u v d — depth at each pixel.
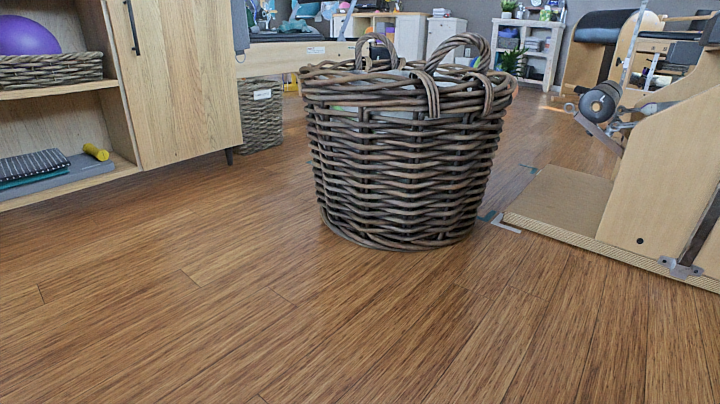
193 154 1.190
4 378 0.480
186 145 1.158
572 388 0.509
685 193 0.681
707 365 0.536
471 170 0.792
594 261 0.832
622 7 3.393
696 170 0.655
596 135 0.854
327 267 0.799
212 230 0.928
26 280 0.694
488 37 4.450
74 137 1.104
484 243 0.904
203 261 0.800
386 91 0.642
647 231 0.757
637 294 0.713
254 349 0.578
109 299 0.661
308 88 0.764
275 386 0.515
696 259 0.706
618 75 2.676
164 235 0.895
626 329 0.619
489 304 0.695
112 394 0.473
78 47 1.029
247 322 0.635
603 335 0.608
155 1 0.919
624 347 0.579
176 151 1.135
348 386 0.521
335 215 0.877
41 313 0.609
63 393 0.466
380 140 0.718
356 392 0.512
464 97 0.678
